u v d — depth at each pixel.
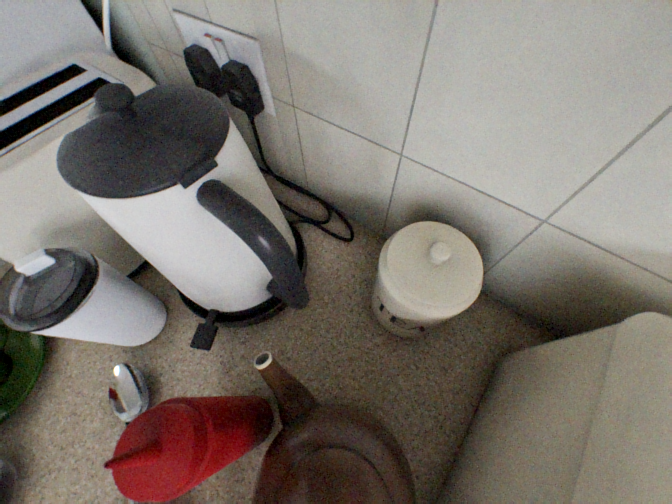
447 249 0.230
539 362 0.244
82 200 0.284
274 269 0.192
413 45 0.196
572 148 0.184
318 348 0.339
